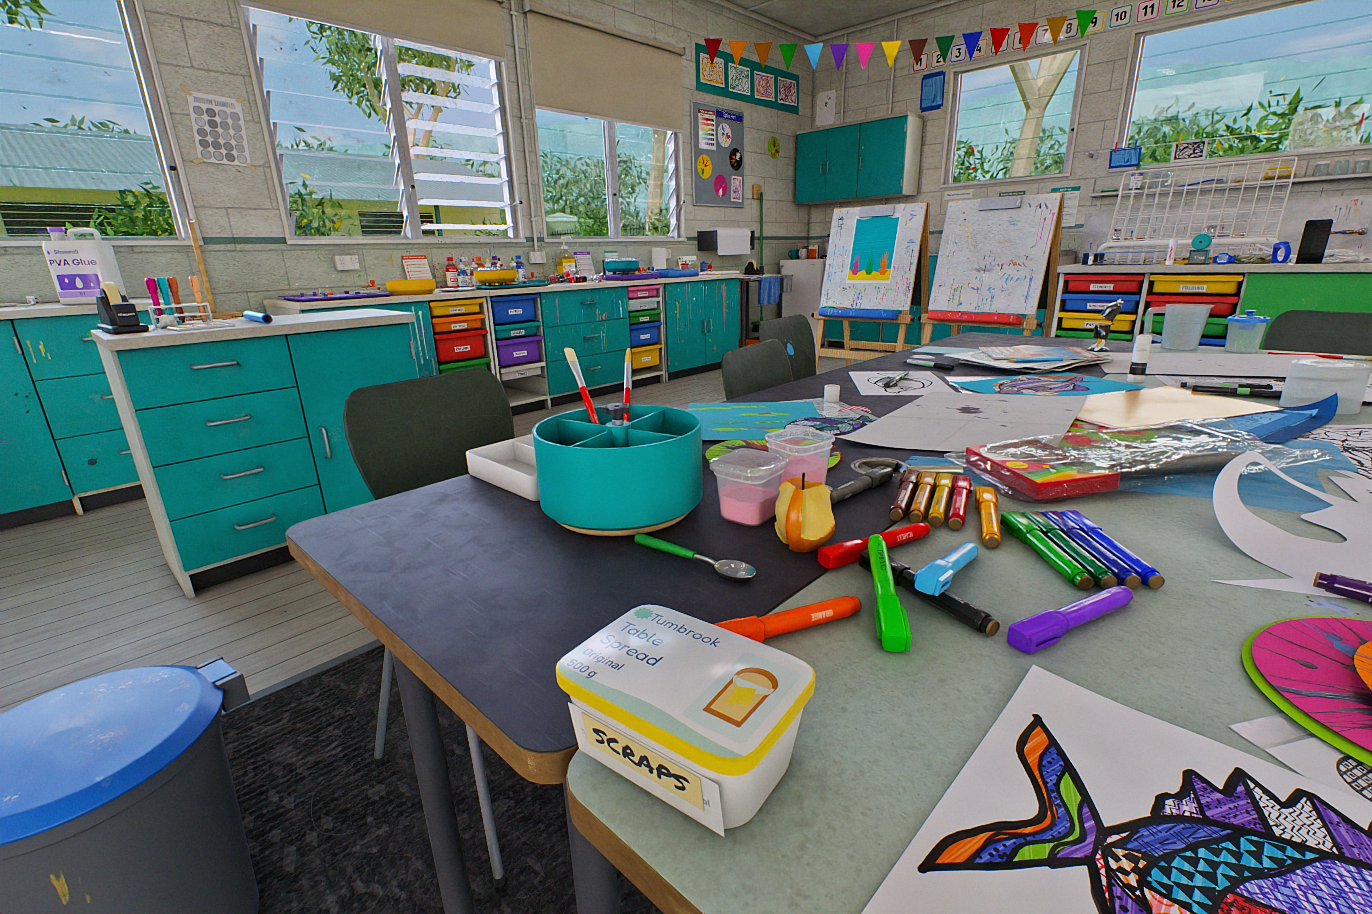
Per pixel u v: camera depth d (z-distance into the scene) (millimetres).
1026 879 291
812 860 304
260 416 1852
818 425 1045
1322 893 280
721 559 605
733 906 284
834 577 565
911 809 330
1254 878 287
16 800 670
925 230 3799
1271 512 673
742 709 317
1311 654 433
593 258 4681
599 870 526
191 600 1816
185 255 2963
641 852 310
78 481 2440
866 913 278
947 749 368
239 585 1893
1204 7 4212
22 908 680
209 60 2891
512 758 392
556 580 574
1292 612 493
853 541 595
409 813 1093
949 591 508
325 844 1040
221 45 2912
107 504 2560
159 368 1662
